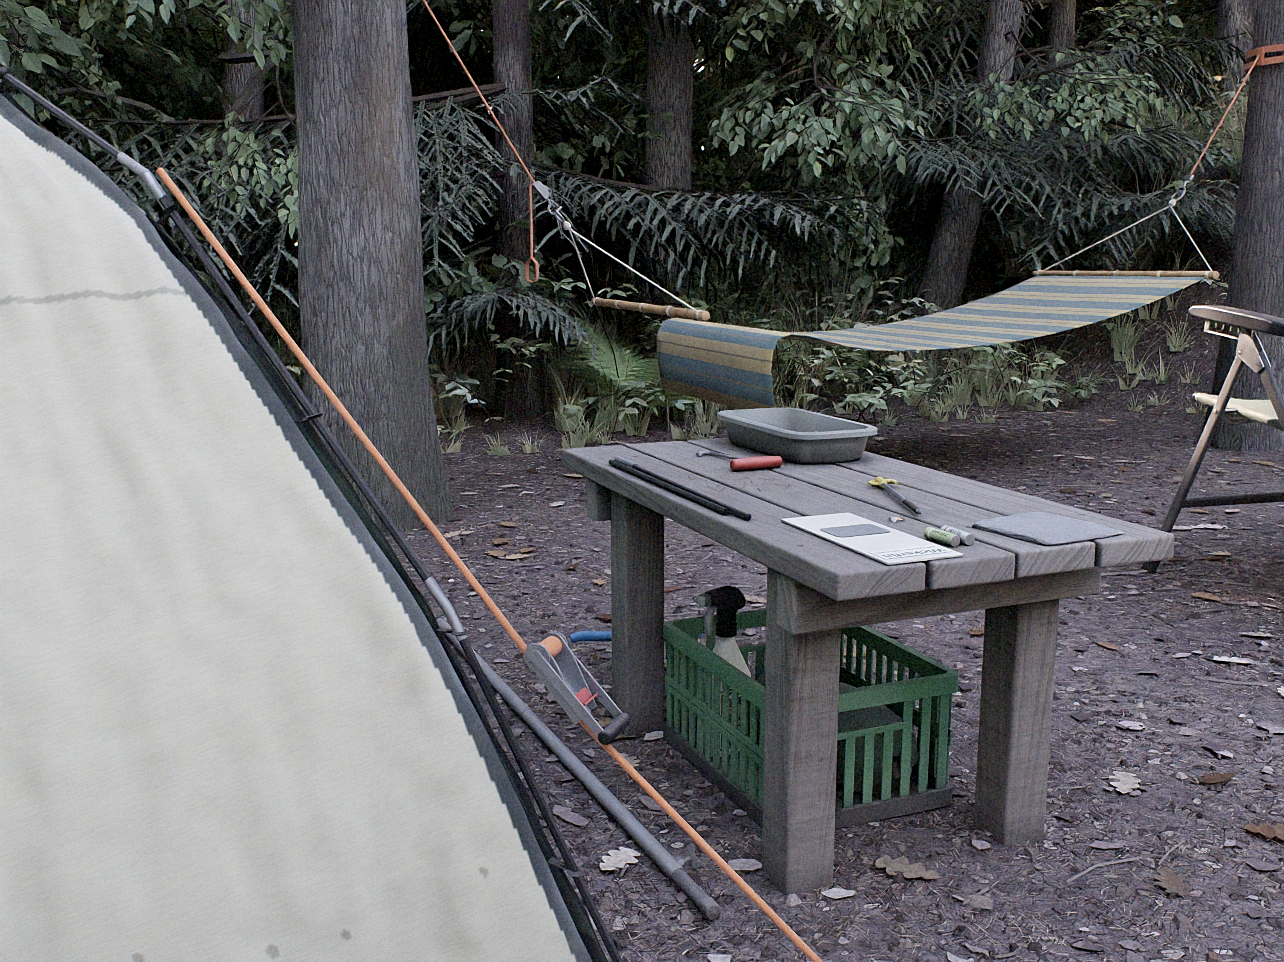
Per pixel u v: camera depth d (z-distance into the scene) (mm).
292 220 4369
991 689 1653
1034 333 4076
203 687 1064
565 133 6320
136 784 1032
